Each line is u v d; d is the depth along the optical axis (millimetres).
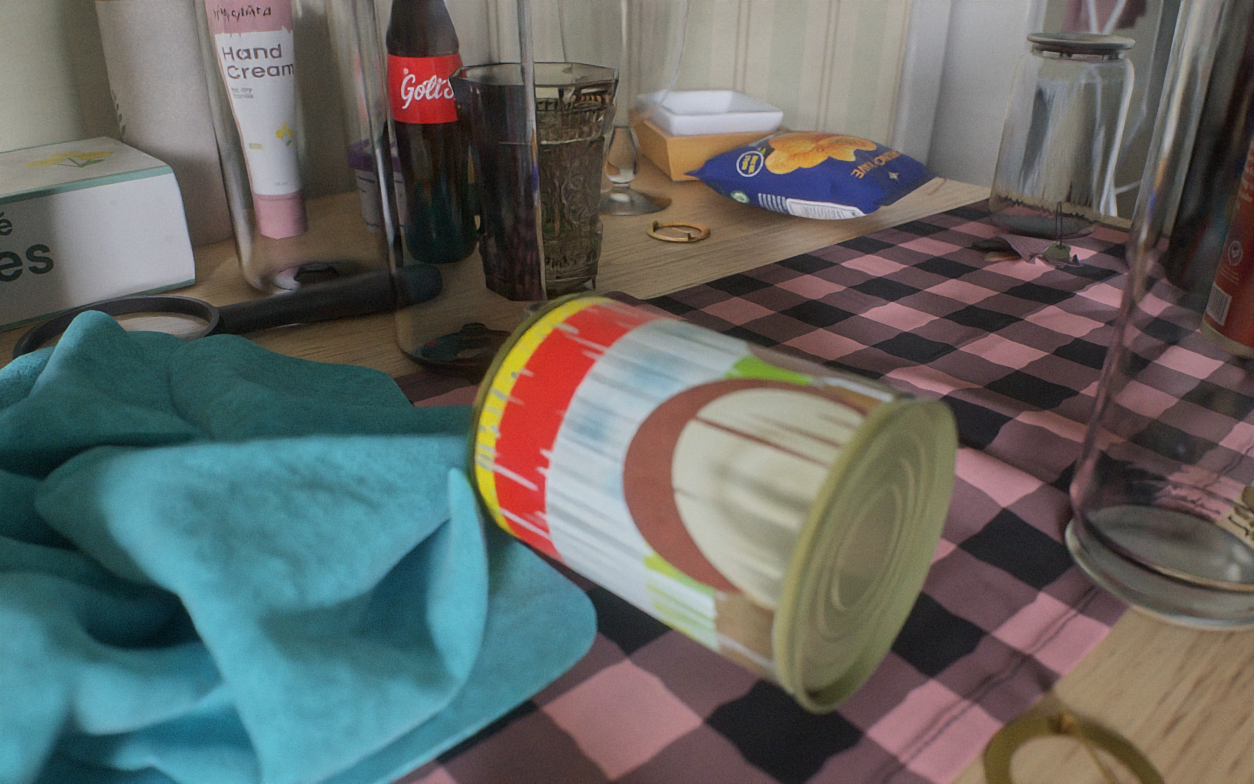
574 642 237
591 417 219
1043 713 221
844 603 212
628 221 596
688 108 758
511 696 221
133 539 201
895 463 210
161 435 270
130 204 445
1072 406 363
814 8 914
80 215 431
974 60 1046
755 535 189
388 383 372
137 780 197
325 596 210
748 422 200
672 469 203
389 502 234
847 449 188
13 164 464
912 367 389
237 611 187
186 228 468
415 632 230
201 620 185
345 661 198
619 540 214
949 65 1071
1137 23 2629
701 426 204
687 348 224
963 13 1040
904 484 219
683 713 219
